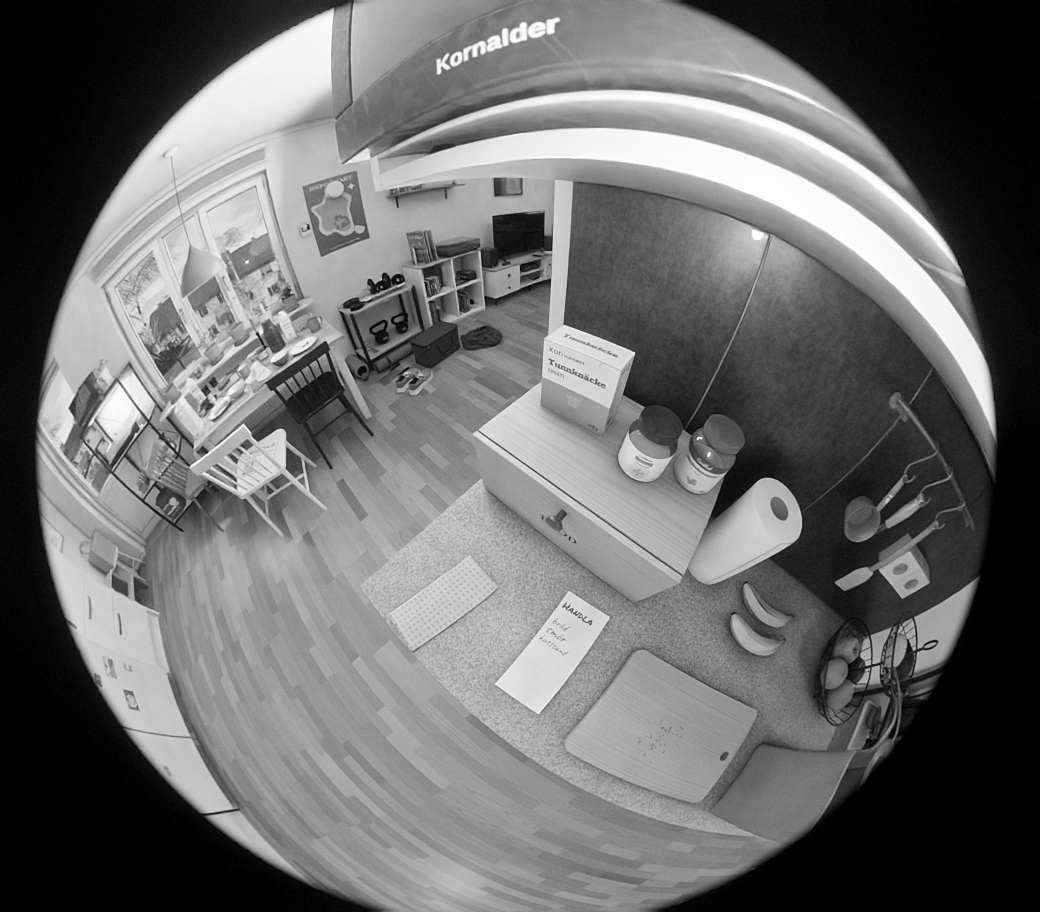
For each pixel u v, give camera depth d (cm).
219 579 113.6
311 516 150.2
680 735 26.0
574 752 27.0
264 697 74.6
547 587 47.1
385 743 75.4
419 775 66.1
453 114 6.5
